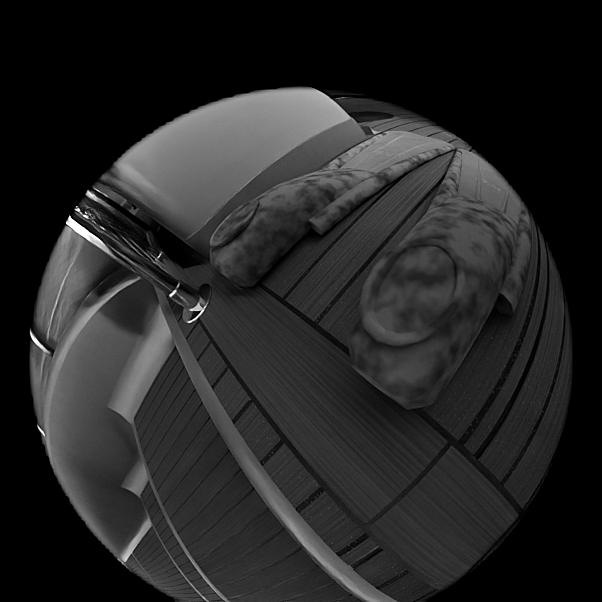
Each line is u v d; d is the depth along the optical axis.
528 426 0.122
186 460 0.643
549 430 0.102
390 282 0.145
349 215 0.289
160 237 0.735
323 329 0.249
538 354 0.132
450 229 0.135
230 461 0.566
